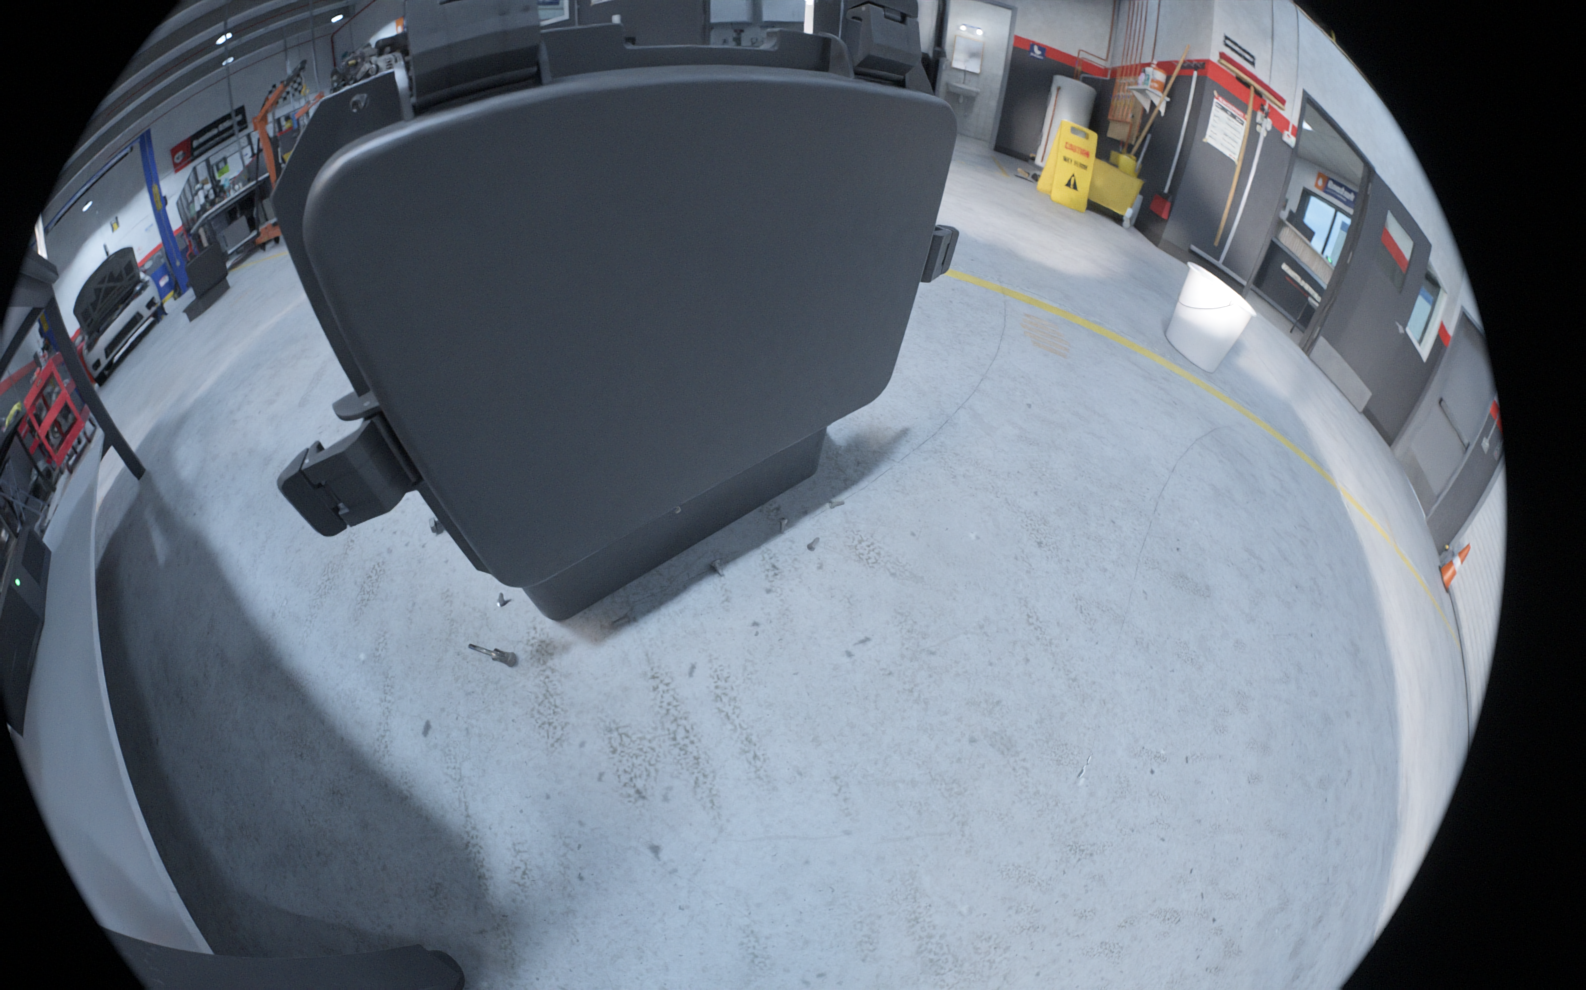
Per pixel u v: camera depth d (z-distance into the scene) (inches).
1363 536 21.60
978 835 12.97
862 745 15.36
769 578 19.61
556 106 4.67
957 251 45.95
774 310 10.65
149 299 85.70
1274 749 12.02
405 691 15.55
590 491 11.07
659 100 5.44
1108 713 15.34
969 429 25.88
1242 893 7.69
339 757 13.23
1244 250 64.00
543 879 11.90
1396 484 33.21
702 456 12.97
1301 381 47.38
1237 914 7.02
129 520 19.32
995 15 129.07
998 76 161.06
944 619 18.46
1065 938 9.68
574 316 7.62
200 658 14.03
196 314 61.66
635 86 5.05
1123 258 61.57
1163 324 42.91
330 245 3.97
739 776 14.69
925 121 8.45
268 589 17.57
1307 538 21.32
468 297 6.07
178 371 39.96
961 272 41.58
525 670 16.69
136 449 26.85
